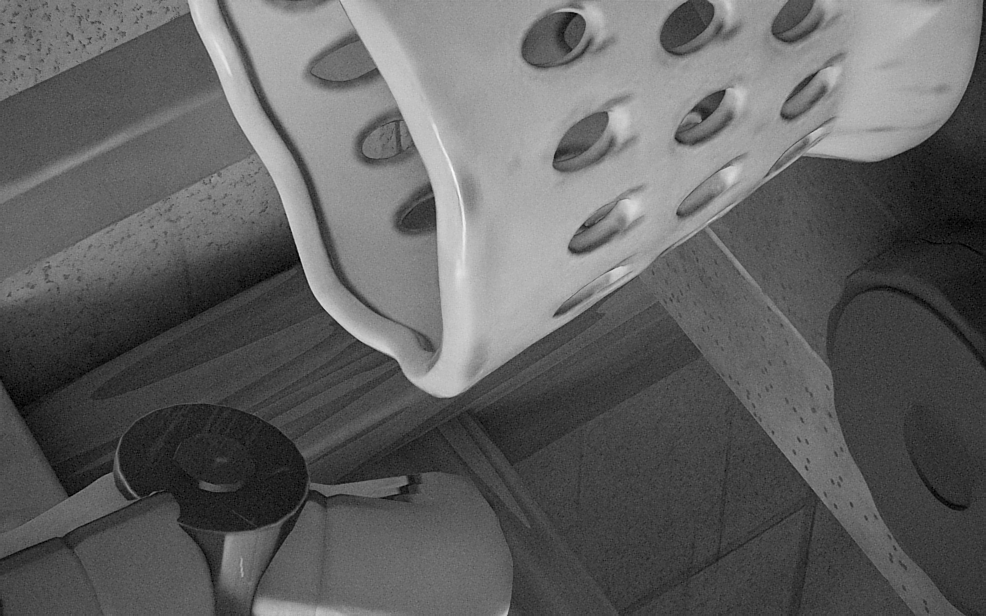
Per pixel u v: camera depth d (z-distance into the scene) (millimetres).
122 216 581
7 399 691
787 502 1114
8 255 567
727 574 1125
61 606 157
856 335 433
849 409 447
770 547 1134
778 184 488
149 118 567
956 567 435
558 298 379
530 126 356
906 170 442
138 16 669
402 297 426
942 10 391
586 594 695
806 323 502
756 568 1140
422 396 717
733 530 1099
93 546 161
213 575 168
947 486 428
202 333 728
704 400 1004
